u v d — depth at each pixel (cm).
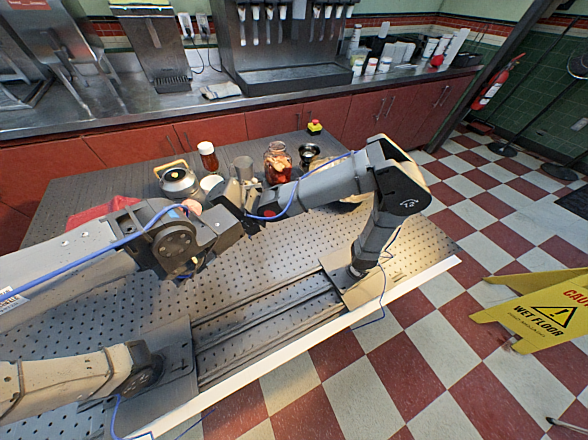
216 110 109.1
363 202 85.1
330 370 103.1
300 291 60.0
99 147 97.8
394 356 107.9
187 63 116.6
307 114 133.2
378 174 26.0
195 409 43.4
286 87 113.4
